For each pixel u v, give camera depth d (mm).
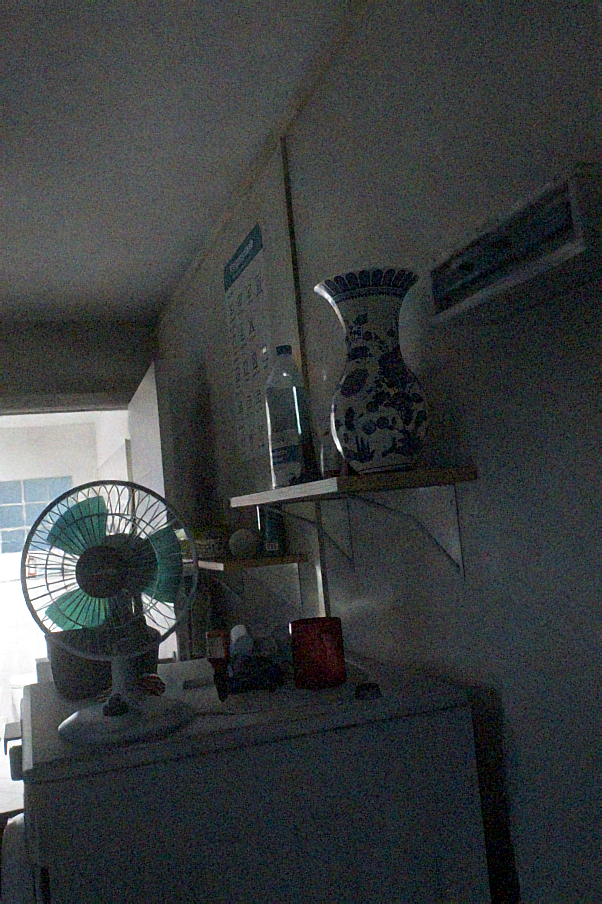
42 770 964
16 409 3463
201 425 2945
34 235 2528
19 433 6780
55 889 954
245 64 1685
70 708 1263
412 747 1113
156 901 986
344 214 1597
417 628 1406
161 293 3291
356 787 1082
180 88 1754
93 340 3607
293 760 1060
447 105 1207
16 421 6458
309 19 1550
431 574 1346
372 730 1098
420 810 1106
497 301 986
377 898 1075
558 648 1033
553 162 984
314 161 1732
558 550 1021
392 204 1398
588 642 977
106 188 2232
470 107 1149
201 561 2082
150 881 987
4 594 6434
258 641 1343
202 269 2781
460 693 1146
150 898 985
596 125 908
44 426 6849
